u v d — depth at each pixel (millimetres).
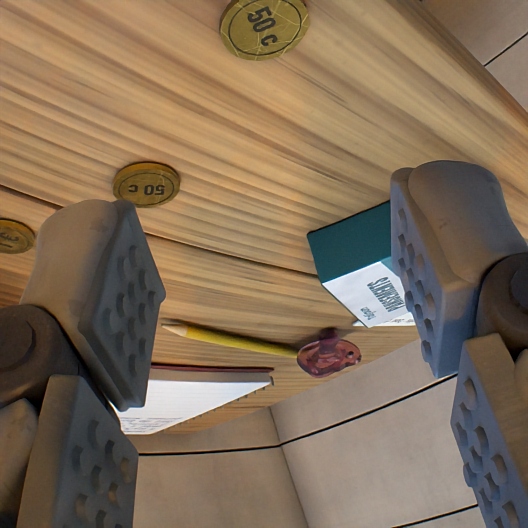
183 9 135
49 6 120
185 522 473
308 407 685
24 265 197
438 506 520
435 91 195
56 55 131
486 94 207
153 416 404
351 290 243
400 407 610
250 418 676
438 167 67
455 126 216
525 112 276
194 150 177
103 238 58
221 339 303
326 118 187
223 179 194
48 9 120
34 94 137
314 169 207
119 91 148
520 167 264
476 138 228
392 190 68
